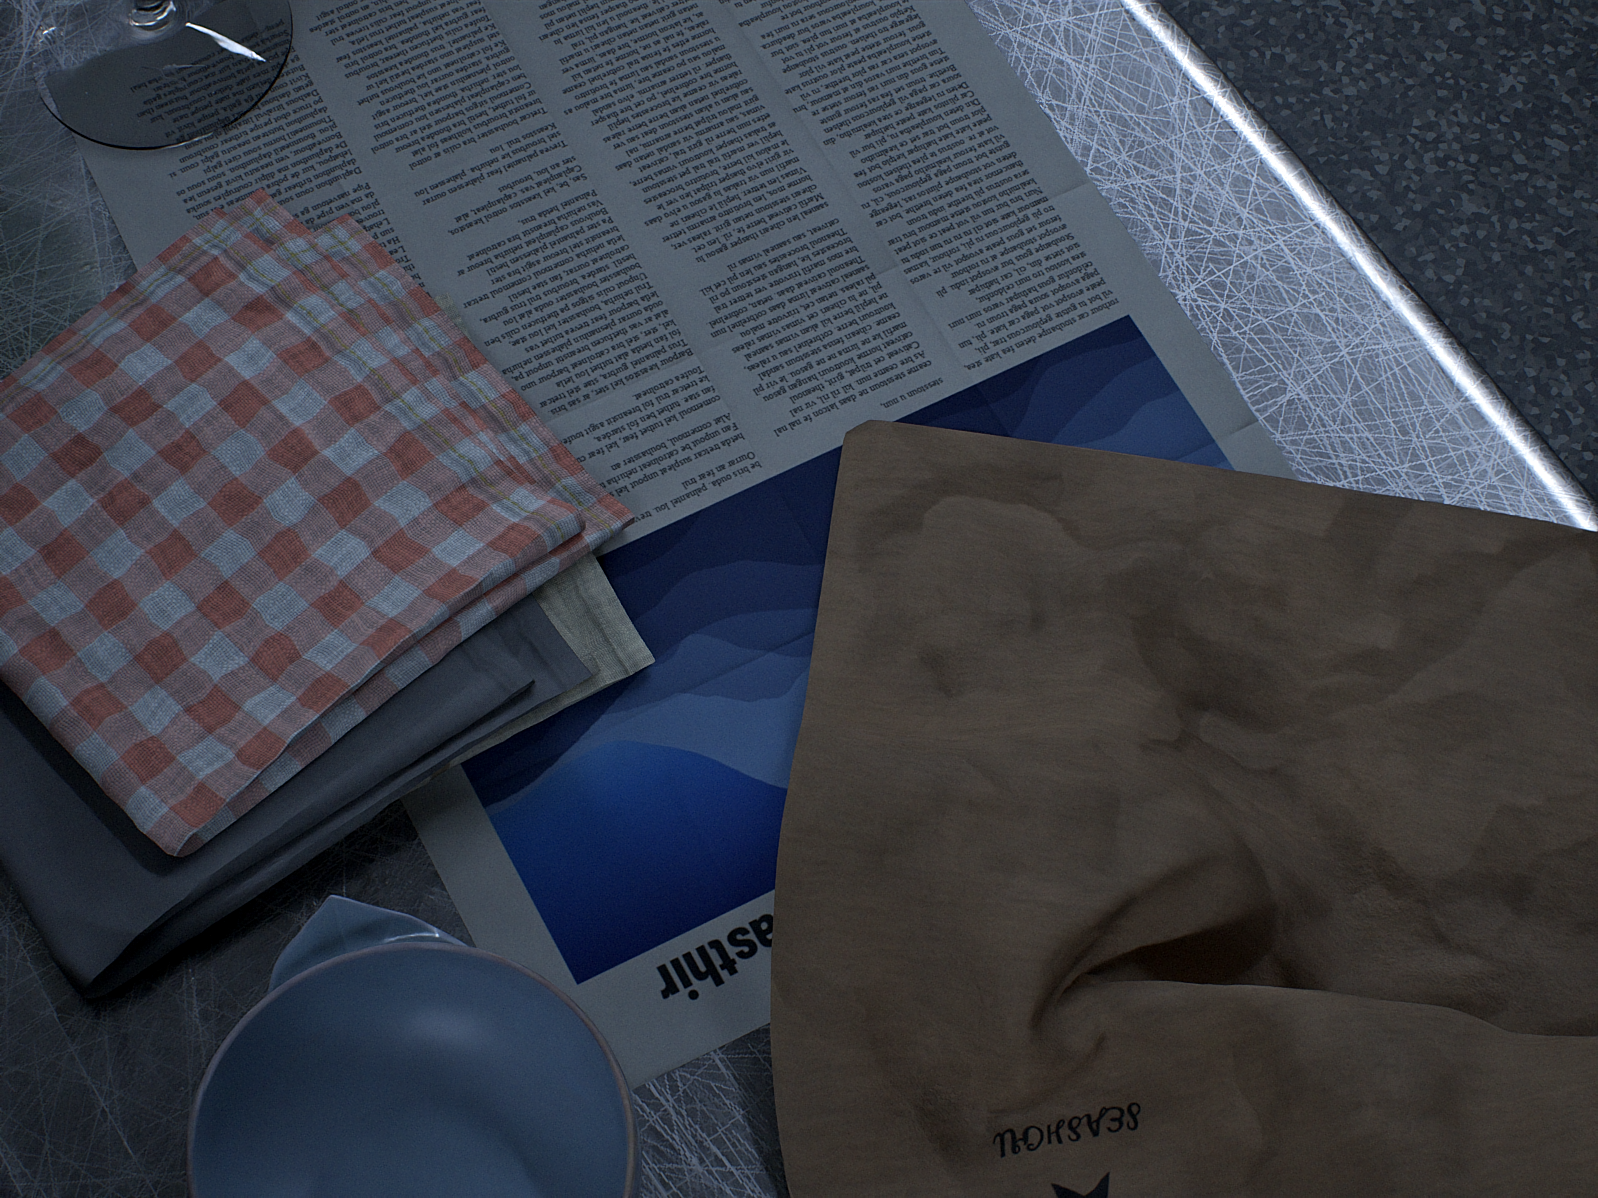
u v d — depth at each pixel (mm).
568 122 799
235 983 689
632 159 793
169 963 691
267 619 717
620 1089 635
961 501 738
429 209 786
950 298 774
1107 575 725
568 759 715
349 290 767
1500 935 682
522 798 710
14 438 744
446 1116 666
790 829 666
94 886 689
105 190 790
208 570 723
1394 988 681
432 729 694
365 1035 668
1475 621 720
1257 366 765
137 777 694
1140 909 665
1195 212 787
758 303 773
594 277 776
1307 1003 637
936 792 665
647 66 808
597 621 729
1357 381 763
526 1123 664
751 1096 677
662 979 690
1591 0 1927
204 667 712
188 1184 624
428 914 697
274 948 693
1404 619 718
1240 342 768
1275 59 1901
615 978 690
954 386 762
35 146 797
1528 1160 604
